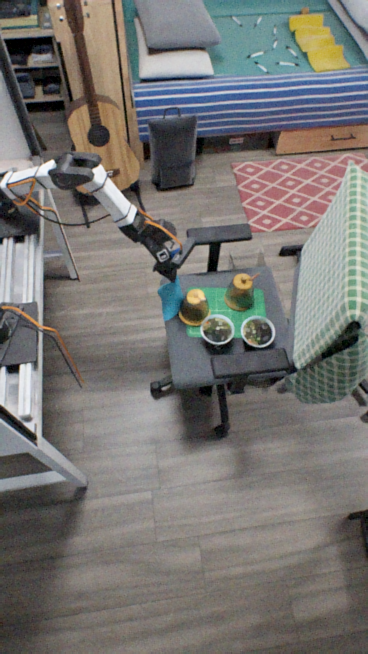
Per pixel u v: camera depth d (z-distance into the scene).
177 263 1.259
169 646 1.429
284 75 2.331
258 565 1.552
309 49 2.438
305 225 2.397
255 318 1.535
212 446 1.769
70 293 2.152
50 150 2.709
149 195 2.513
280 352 1.261
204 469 1.722
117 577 1.529
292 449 1.767
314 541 1.594
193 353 1.463
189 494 1.673
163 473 1.713
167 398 1.874
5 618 1.464
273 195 2.516
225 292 1.579
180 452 1.756
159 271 1.410
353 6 2.512
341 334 1.035
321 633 1.452
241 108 2.349
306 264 1.354
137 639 1.438
